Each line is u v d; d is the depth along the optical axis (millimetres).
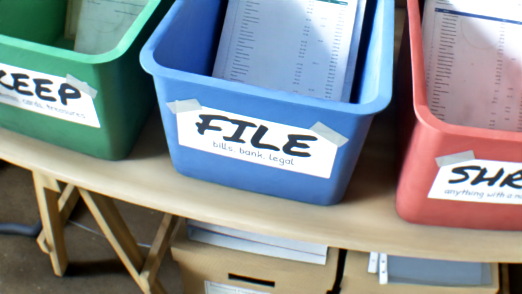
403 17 1105
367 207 676
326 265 890
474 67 795
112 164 702
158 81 597
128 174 691
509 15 807
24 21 812
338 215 662
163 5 758
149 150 734
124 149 702
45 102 655
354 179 719
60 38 933
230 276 1093
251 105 583
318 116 571
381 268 881
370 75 698
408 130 662
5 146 696
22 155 688
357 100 809
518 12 807
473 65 795
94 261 1080
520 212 604
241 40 838
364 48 910
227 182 682
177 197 667
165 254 1131
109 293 1010
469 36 805
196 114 611
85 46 896
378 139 791
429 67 800
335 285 1072
